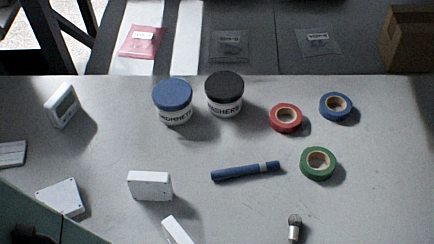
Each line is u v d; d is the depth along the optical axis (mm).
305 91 898
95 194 761
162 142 828
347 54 1225
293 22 1325
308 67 1198
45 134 852
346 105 844
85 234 179
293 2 1389
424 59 1132
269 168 767
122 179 779
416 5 1131
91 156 814
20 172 797
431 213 712
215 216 725
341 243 686
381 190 744
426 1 1368
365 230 698
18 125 869
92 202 751
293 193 747
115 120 868
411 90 888
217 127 846
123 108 887
